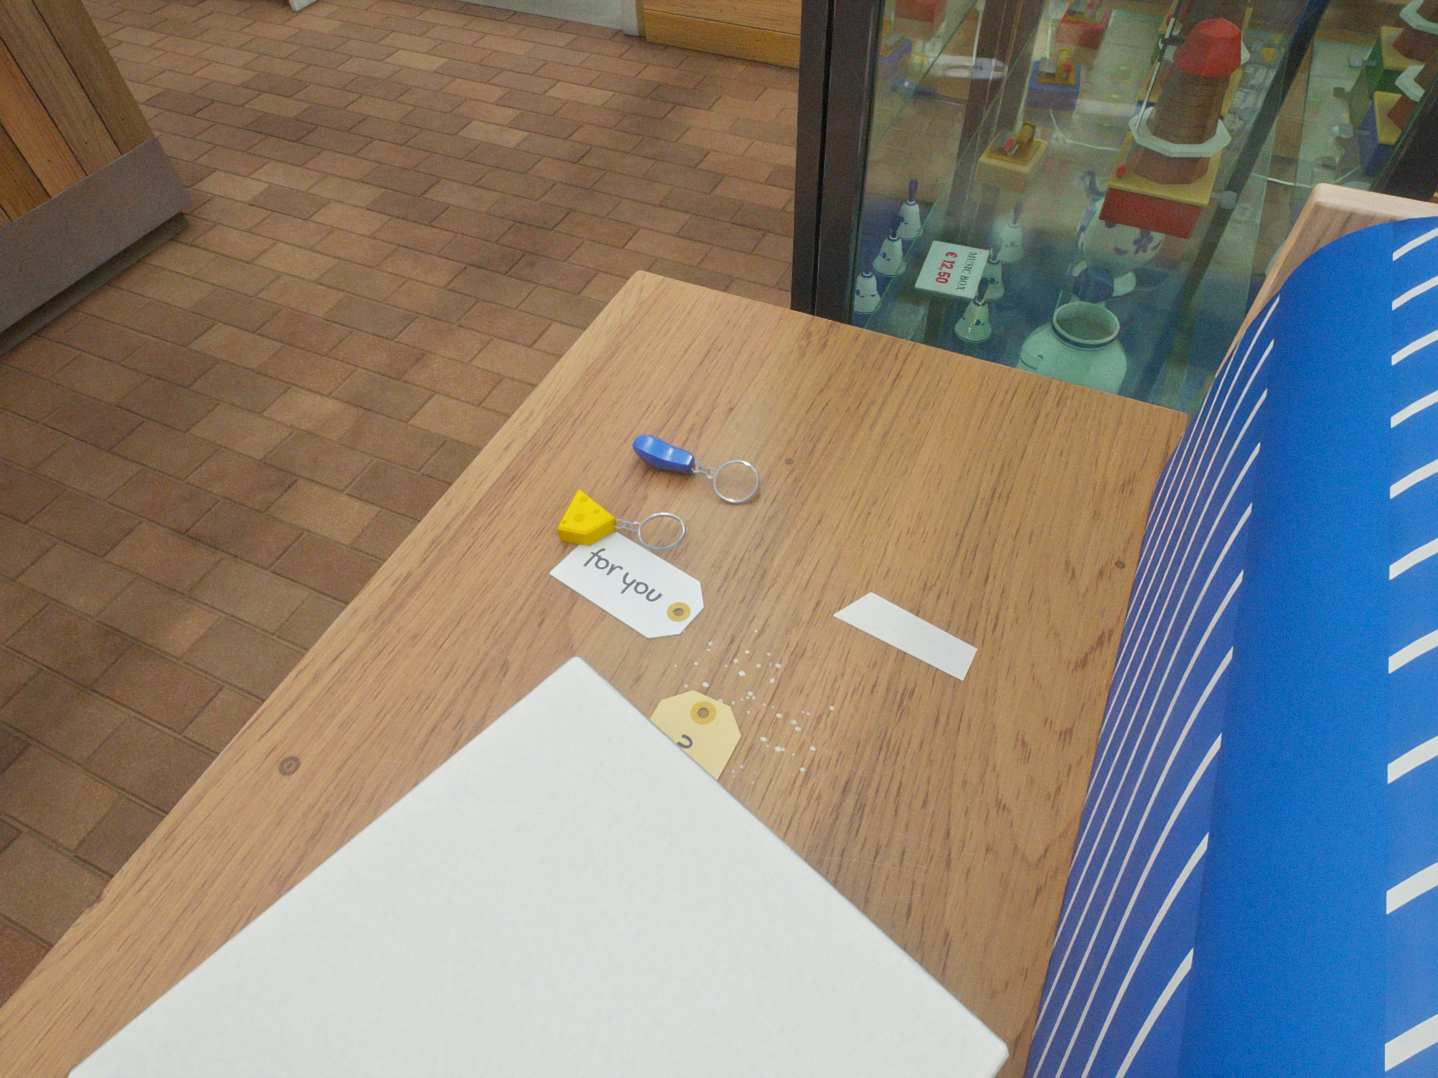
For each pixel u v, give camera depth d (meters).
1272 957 0.210
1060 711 0.445
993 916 0.386
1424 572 0.256
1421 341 0.318
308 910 0.190
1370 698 0.238
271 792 0.428
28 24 1.873
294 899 0.191
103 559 1.677
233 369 2.004
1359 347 0.330
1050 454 0.554
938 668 0.461
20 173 1.947
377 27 3.128
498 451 0.567
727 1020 0.175
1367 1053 0.187
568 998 0.178
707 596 0.493
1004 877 0.396
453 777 0.208
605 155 2.548
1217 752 0.271
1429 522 0.266
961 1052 0.171
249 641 1.552
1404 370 0.312
